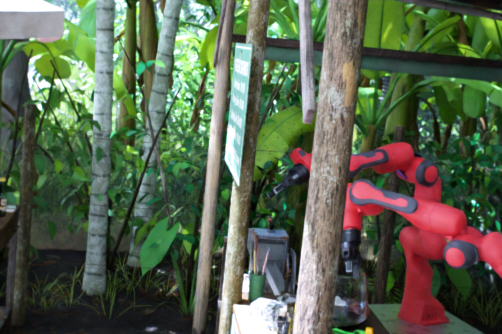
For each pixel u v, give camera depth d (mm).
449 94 8534
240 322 3085
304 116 1718
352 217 3075
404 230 3575
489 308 6299
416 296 3499
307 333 1717
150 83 8732
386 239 5552
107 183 5815
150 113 6306
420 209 2933
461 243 2835
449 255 2843
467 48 8380
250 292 3351
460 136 10131
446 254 2855
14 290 5312
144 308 5782
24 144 5201
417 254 3524
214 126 4732
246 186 3228
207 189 4786
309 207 1702
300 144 5954
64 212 7189
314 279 1700
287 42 4858
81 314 5582
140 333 5403
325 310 1714
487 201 6468
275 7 5950
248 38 3164
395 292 6086
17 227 4939
